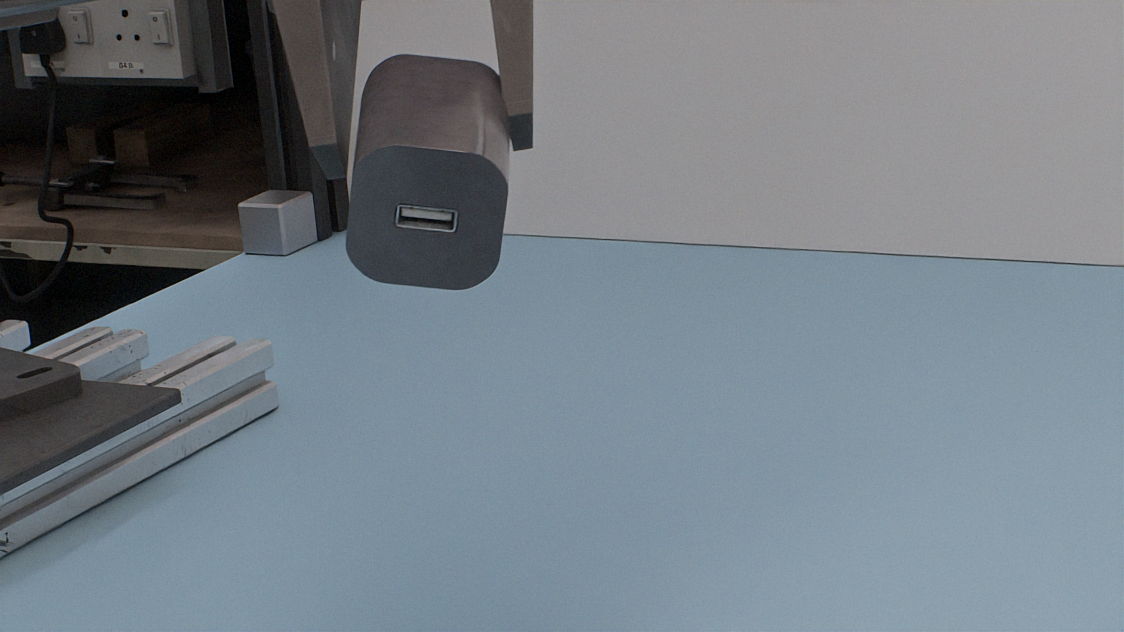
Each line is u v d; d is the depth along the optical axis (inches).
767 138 52.70
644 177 54.22
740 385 45.31
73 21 131.05
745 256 52.96
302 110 25.55
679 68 53.19
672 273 52.25
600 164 54.61
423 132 24.36
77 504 41.81
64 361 45.73
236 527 40.88
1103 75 49.18
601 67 54.00
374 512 40.99
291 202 56.01
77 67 132.15
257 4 56.02
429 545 39.46
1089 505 38.70
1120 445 40.95
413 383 46.98
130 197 138.97
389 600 37.57
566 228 55.40
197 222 135.07
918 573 36.85
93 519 41.77
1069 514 38.43
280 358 49.10
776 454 41.90
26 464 39.92
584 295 51.31
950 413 43.03
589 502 40.60
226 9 165.89
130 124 149.47
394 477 42.42
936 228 51.55
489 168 24.26
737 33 52.39
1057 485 39.57
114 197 139.04
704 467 41.62
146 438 43.51
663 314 49.66
